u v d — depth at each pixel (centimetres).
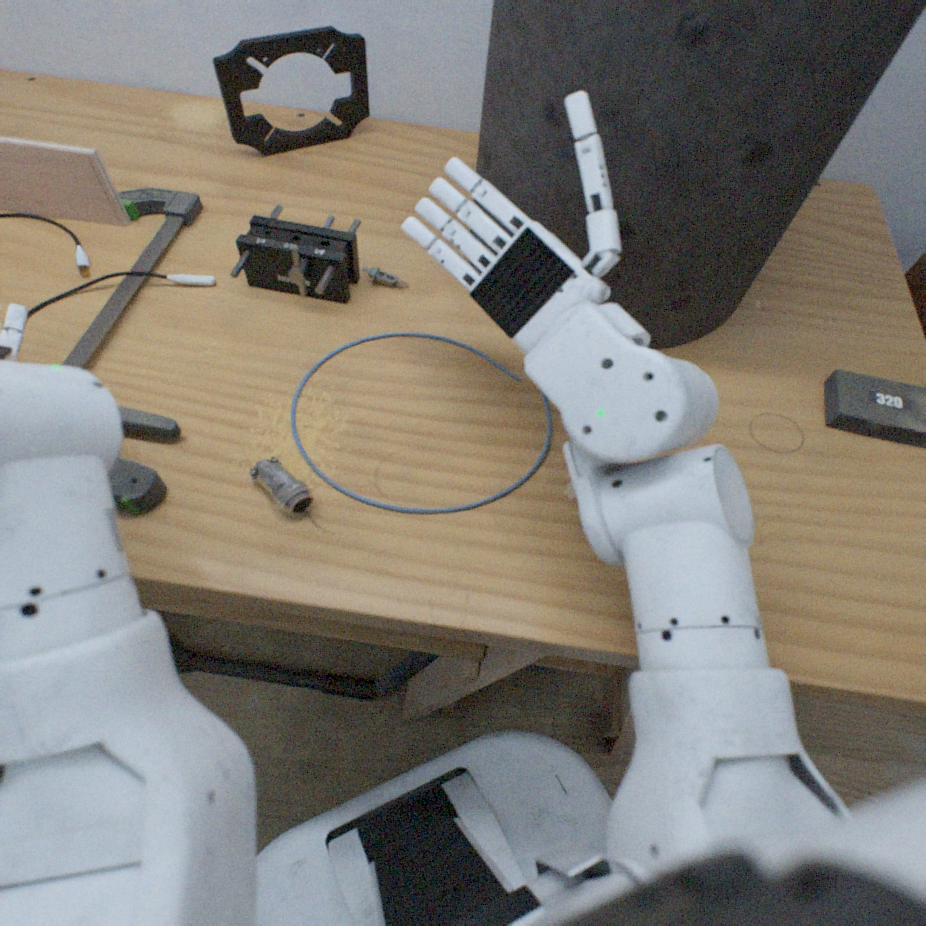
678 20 40.5
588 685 131.6
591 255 46.3
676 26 40.8
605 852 39.5
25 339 63.8
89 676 30.1
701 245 55.4
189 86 90.1
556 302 47.5
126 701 31.1
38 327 64.8
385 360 64.9
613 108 46.4
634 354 40.2
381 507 55.5
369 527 54.4
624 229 54.3
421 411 61.6
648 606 40.8
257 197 78.4
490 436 60.4
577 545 54.6
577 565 53.6
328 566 52.3
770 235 58.2
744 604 39.3
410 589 51.6
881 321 72.4
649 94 44.7
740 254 58.1
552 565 53.4
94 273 69.5
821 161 52.5
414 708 115.7
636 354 40.1
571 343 42.5
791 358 68.4
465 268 52.4
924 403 62.6
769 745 35.7
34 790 30.1
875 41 42.9
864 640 51.4
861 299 74.3
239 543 52.9
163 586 51.9
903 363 68.9
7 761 29.6
